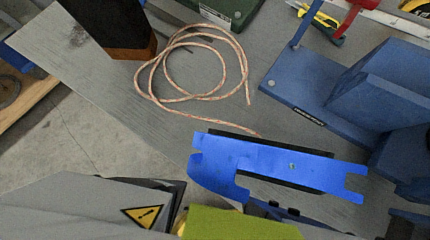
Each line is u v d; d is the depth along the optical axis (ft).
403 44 0.829
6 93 3.974
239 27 1.270
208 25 1.349
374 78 0.786
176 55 1.305
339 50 1.286
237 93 1.209
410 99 0.755
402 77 0.861
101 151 4.105
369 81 0.783
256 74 1.247
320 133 1.119
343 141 1.102
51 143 4.184
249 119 1.155
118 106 1.200
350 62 1.257
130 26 0.995
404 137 0.971
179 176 3.911
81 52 1.328
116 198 0.179
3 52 3.767
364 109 0.918
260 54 1.293
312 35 1.329
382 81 0.781
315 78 1.155
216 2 1.311
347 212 0.992
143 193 0.198
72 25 1.397
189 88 1.227
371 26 1.335
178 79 1.249
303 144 1.102
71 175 0.202
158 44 1.336
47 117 4.368
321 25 1.305
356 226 0.973
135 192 0.196
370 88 0.801
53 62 1.306
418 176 0.915
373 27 1.332
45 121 4.340
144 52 1.203
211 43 1.329
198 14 1.409
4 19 2.950
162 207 0.180
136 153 4.074
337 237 0.204
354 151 1.083
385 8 0.810
